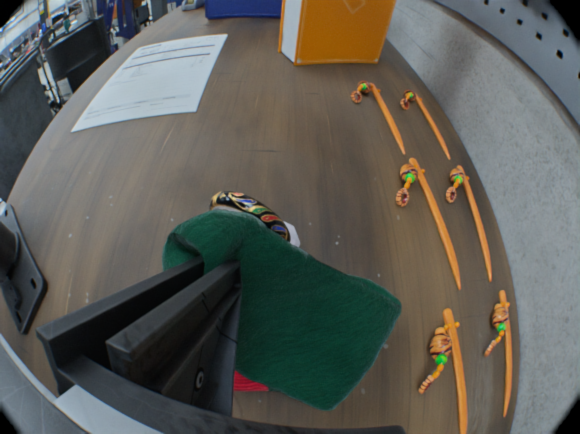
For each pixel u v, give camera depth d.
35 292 0.138
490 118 0.238
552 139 0.133
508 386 0.130
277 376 0.128
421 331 0.171
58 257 0.170
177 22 0.497
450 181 0.256
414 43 0.401
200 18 0.507
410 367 0.156
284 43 0.351
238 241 0.099
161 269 0.180
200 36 0.418
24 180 0.208
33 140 0.858
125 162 0.230
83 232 0.186
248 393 0.142
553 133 0.129
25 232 0.174
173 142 0.247
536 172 0.168
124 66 0.350
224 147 0.247
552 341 0.109
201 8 0.587
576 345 0.068
